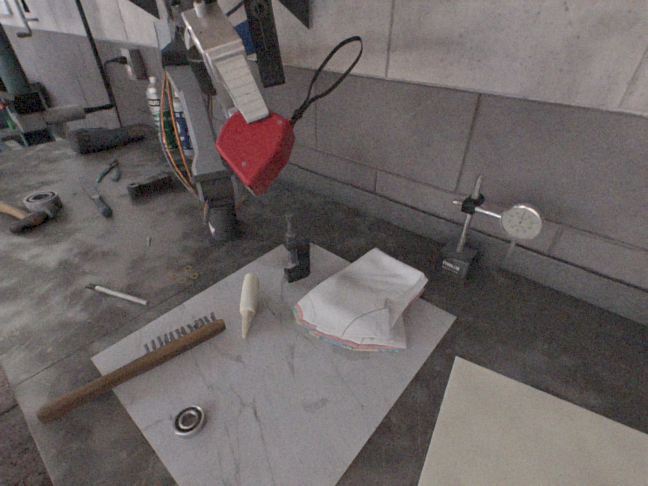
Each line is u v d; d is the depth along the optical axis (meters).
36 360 0.524
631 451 0.418
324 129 0.883
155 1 1.106
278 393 0.478
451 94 0.640
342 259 0.728
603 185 0.550
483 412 0.456
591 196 0.567
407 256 0.740
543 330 0.573
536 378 0.500
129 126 1.516
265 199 0.954
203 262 0.722
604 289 0.599
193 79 0.713
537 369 0.512
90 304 0.621
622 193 0.538
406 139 0.742
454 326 0.579
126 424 0.444
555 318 0.595
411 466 0.404
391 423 0.446
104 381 0.465
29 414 0.455
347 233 0.814
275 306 0.615
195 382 0.491
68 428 0.440
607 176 0.541
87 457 0.412
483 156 0.652
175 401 0.468
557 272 0.638
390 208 0.831
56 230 0.823
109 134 1.252
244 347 0.541
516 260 0.680
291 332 0.566
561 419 0.449
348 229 0.828
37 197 0.897
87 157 1.211
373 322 0.541
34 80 2.399
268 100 0.973
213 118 1.198
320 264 0.714
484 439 0.428
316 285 0.661
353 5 0.687
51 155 1.226
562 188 0.589
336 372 0.505
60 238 0.795
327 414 0.453
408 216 0.806
